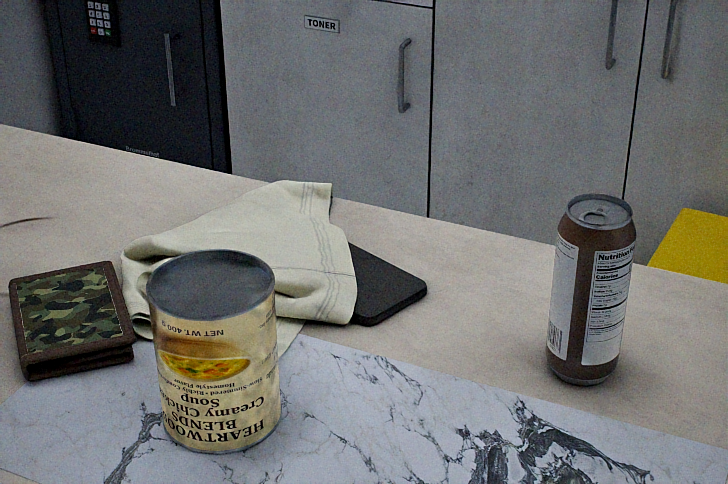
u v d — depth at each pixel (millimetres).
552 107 1954
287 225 937
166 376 708
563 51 1895
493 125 2021
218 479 705
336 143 2189
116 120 2451
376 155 2162
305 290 858
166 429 742
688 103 1843
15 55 2385
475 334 843
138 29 2304
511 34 1921
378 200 2211
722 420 754
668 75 1835
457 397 776
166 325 682
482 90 1997
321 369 804
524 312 868
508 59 1946
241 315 677
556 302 763
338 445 733
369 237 969
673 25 1792
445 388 785
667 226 1967
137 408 766
